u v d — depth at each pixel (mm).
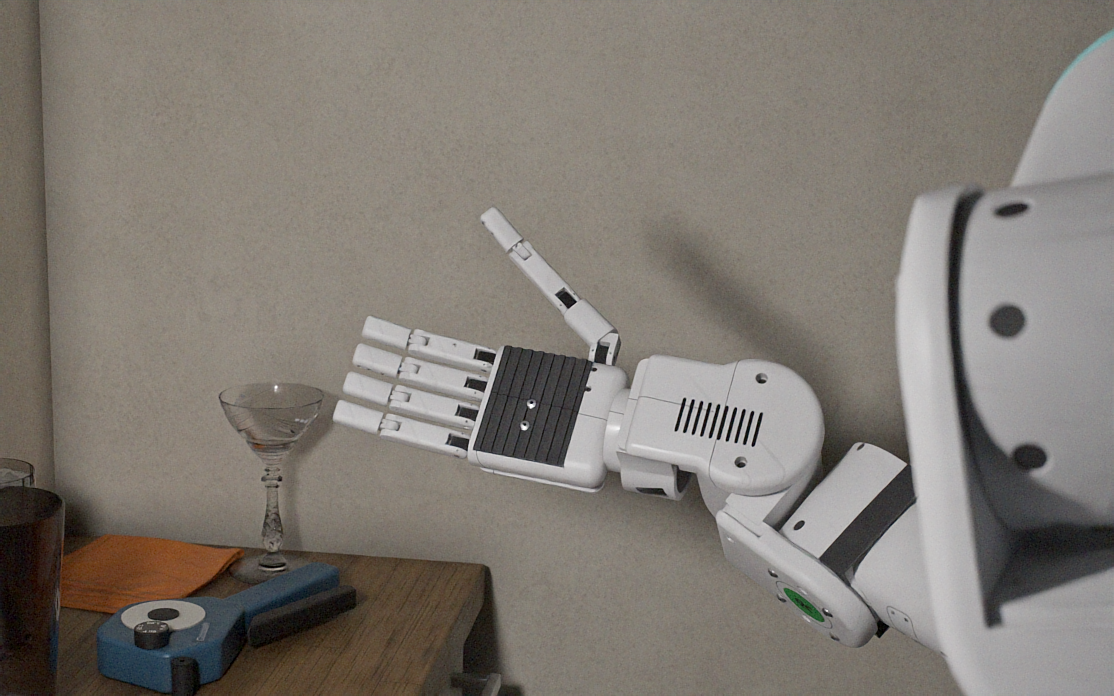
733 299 1618
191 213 1665
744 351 1627
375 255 1652
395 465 1692
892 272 1595
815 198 1590
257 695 1383
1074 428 498
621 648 1703
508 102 1606
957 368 512
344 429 1691
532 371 1149
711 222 1606
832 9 1553
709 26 1570
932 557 515
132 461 1725
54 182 1676
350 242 1652
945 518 509
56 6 1640
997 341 503
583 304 1173
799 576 1040
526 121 1608
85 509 1742
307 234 1656
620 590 1690
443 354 1170
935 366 507
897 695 1678
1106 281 493
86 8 1637
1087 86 585
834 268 1601
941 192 548
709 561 1673
